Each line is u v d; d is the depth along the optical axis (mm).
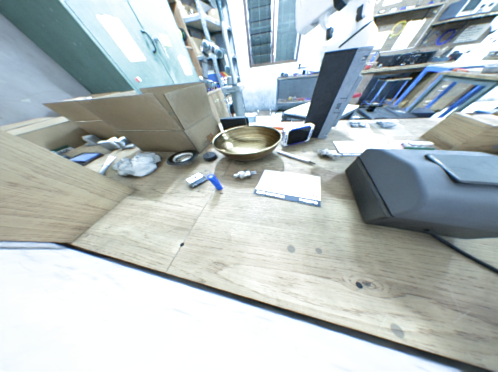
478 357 116
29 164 193
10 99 702
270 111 3243
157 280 181
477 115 315
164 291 154
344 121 537
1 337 69
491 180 121
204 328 106
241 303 163
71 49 736
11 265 144
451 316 135
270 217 241
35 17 637
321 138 448
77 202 245
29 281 122
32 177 196
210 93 1765
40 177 203
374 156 214
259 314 145
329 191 273
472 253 172
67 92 881
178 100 321
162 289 158
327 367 92
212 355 83
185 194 310
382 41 1985
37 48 758
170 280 191
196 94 377
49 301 102
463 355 118
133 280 167
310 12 252
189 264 196
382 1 1692
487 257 167
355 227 212
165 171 393
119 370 65
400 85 2422
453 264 165
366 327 135
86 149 597
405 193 150
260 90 2933
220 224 241
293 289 163
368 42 525
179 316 115
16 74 709
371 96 2657
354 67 273
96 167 457
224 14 2037
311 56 2286
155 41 985
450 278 156
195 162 414
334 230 212
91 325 88
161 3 992
